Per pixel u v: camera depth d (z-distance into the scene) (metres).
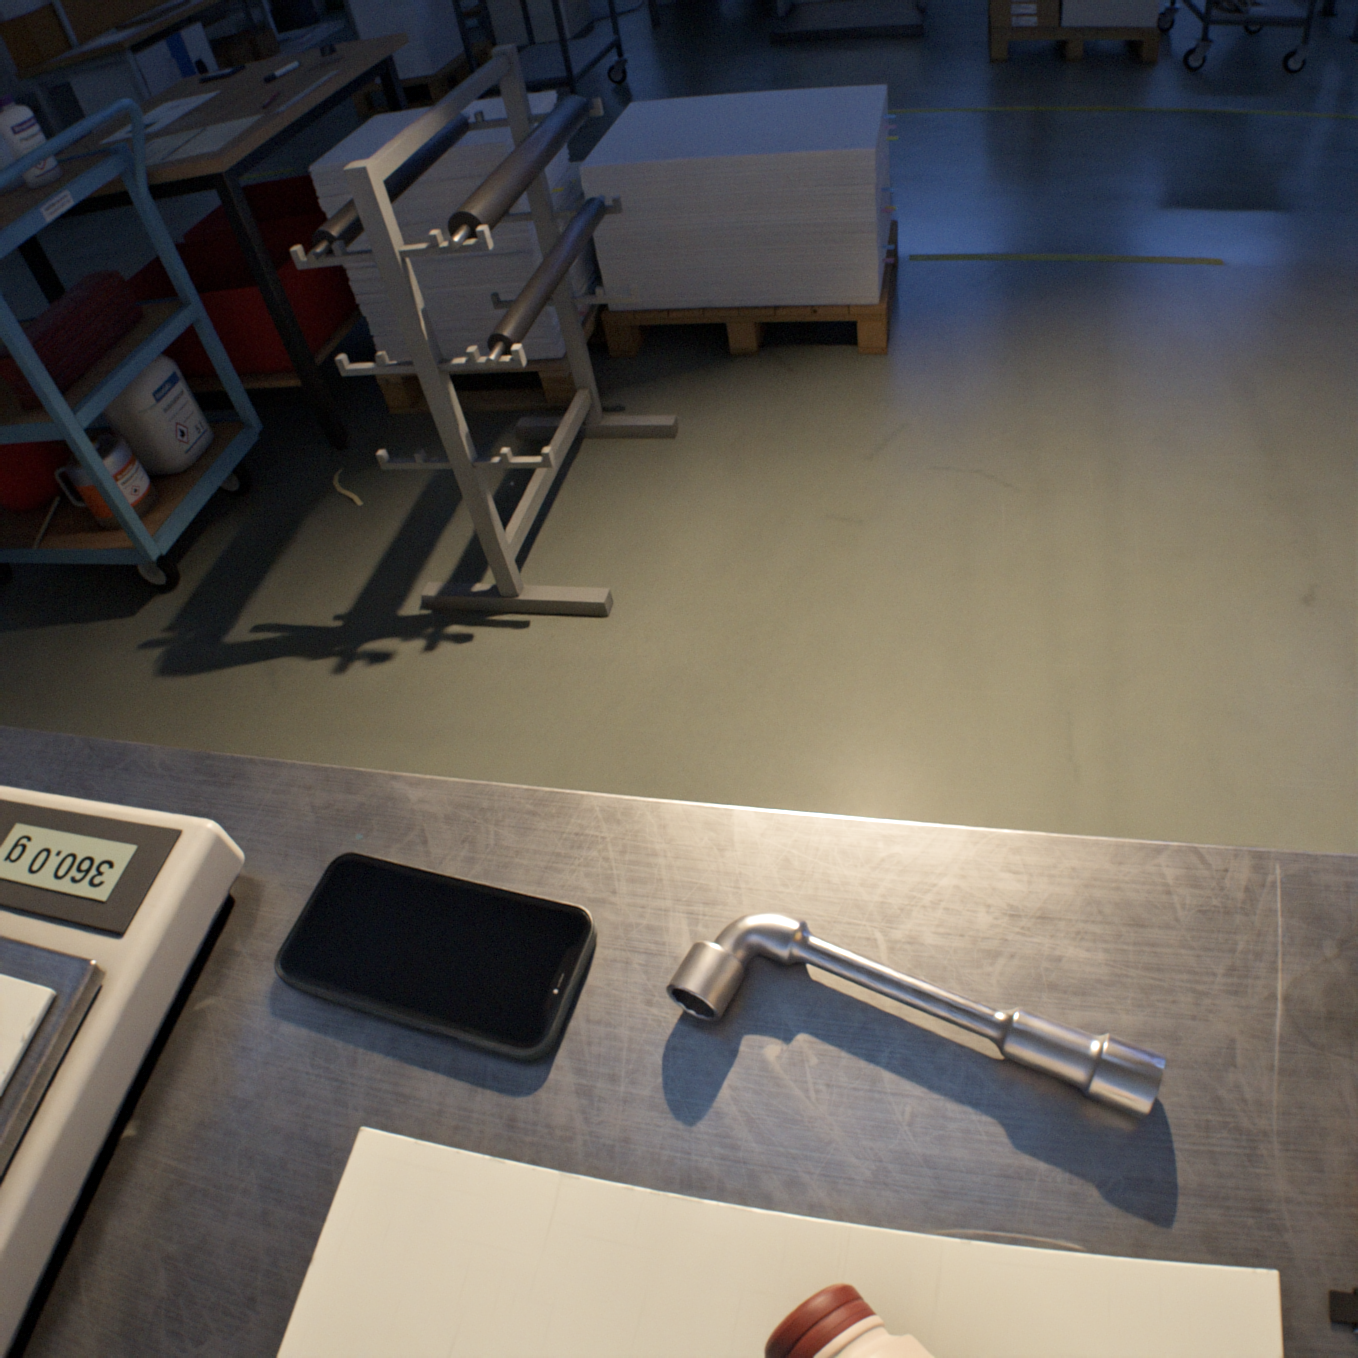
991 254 2.733
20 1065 0.370
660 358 2.561
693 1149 0.378
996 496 1.998
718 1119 0.385
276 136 2.089
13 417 1.820
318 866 0.498
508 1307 0.335
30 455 2.122
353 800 0.524
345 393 2.698
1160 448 2.036
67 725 1.933
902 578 1.872
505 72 1.691
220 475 2.196
